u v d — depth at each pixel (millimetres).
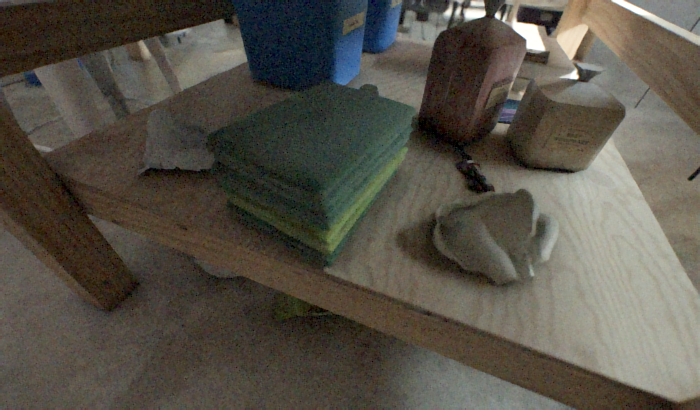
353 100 480
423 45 1301
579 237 481
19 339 654
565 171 622
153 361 635
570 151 581
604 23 895
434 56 616
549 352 342
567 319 374
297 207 370
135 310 716
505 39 549
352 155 364
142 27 645
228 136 380
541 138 579
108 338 666
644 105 1851
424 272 416
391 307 399
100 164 560
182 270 805
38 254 588
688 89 487
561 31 1173
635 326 372
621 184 597
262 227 449
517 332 358
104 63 1032
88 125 744
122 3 596
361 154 373
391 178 558
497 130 743
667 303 398
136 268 803
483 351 384
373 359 661
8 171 471
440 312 372
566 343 351
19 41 477
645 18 680
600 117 532
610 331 365
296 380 623
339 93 498
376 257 431
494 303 385
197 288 768
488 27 553
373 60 1109
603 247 468
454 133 650
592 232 492
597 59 2580
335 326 712
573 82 562
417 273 414
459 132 641
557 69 870
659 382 324
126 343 660
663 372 332
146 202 491
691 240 990
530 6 2171
